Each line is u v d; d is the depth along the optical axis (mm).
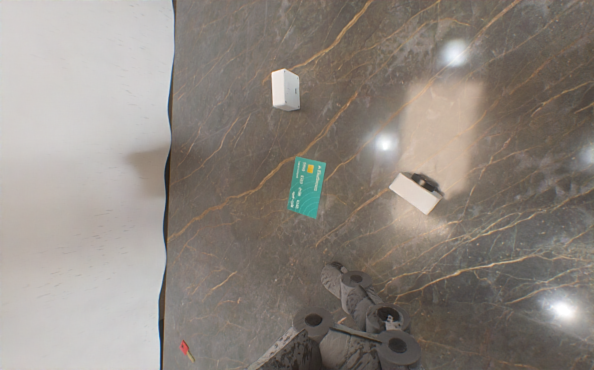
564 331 268
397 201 346
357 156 371
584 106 253
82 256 492
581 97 254
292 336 108
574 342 265
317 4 392
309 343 104
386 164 351
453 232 315
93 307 521
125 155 528
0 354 424
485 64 291
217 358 544
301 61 410
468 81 300
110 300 544
